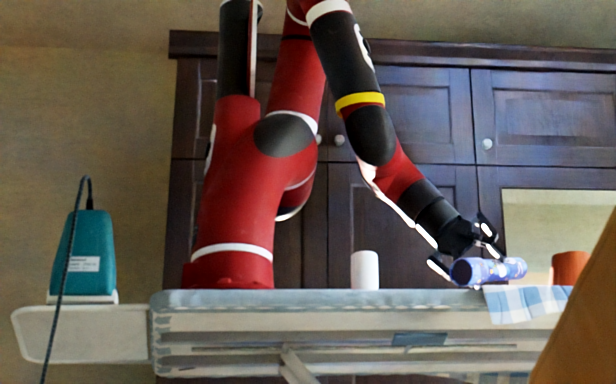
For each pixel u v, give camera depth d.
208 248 2.232
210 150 2.367
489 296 2.218
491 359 2.434
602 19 5.250
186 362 2.310
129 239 4.754
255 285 2.172
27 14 4.878
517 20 5.202
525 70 4.750
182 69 4.447
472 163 4.500
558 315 2.304
